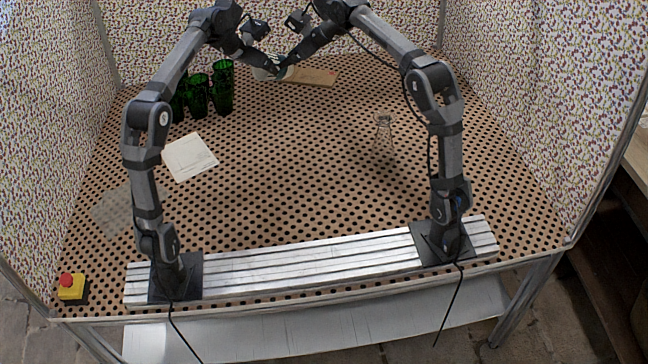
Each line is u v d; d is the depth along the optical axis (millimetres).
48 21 1044
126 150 733
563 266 1794
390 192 1198
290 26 998
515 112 1282
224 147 1361
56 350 1530
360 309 1454
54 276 998
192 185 1241
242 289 941
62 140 1150
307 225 1123
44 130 1037
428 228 1043
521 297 1268
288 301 971
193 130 1434
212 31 863
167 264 881
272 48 1712
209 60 1697
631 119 735
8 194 827
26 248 879
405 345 1586
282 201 1186
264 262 994
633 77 722
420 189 1202
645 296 1332
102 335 1606
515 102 1270
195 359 1319
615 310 1367
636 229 1641
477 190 1193
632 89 733
